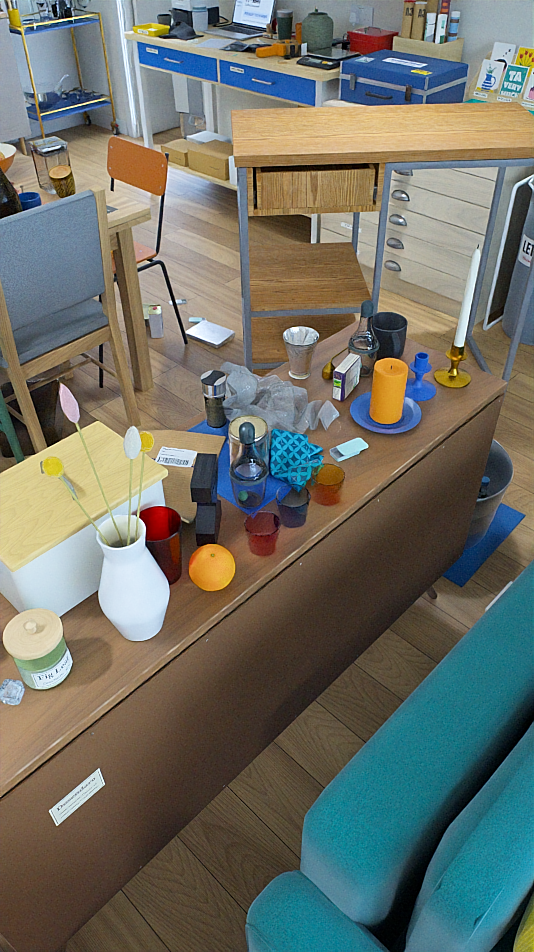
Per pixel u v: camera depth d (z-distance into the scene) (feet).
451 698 3.462
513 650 3.660
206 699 4.049
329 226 11.727
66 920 4.089
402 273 11.139
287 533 4.118
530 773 2.954
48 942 4.055
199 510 3.962
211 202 14.572
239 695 4.355
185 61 12.499
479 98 10.565
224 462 4.577
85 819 3.684
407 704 3.488
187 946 4.777
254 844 5.263
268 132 7.577
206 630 3.692
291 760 5.742
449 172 9.715
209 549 3.715
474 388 5.169
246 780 5.624
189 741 4.148
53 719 3.264
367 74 10.118
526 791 2.897
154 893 5.023
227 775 4.839
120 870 4.304
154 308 10.481
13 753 3.143
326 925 3.144
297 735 5.901
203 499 3.772
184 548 4.042
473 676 3.551
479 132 7.488
